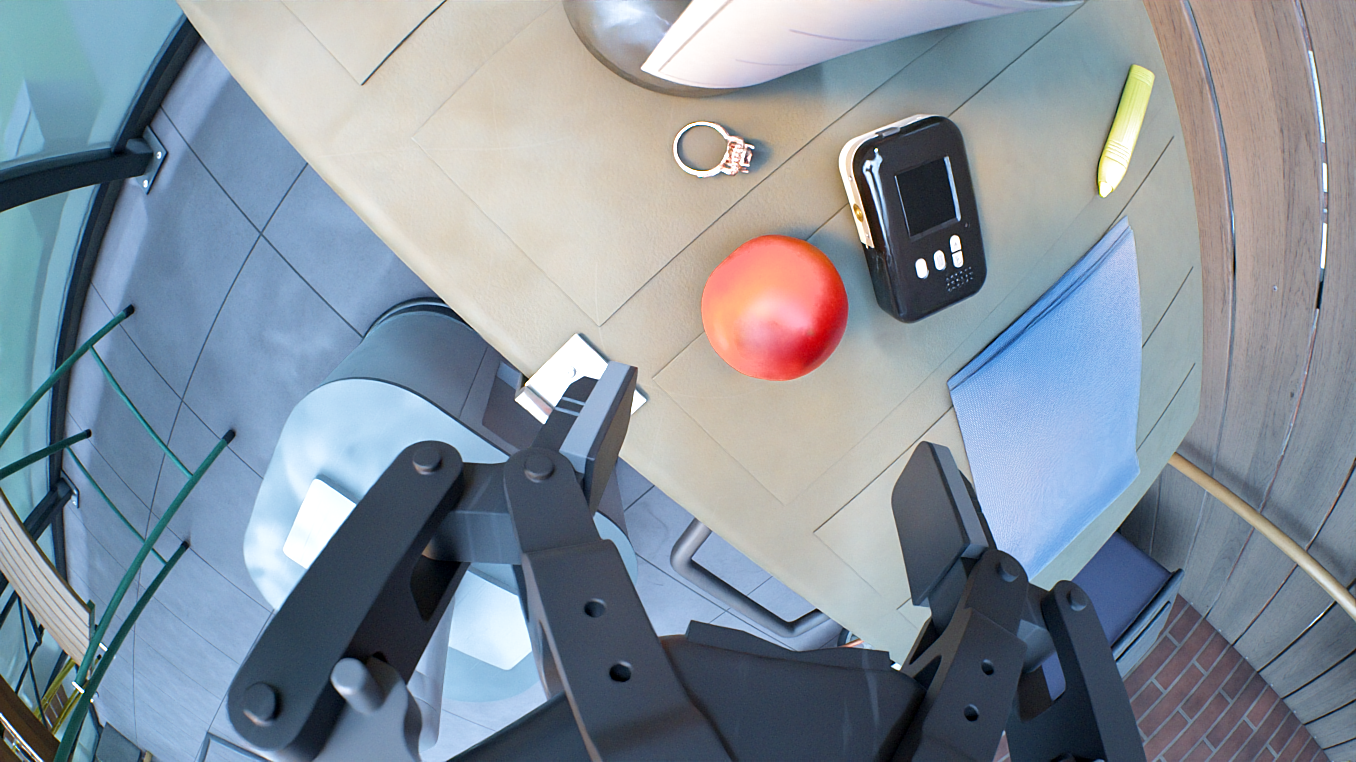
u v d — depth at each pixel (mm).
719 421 236
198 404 601
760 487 260
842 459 267
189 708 859
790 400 241
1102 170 228
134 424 554
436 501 68
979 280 209
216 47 108
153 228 461
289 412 667
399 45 139
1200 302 336
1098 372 302
